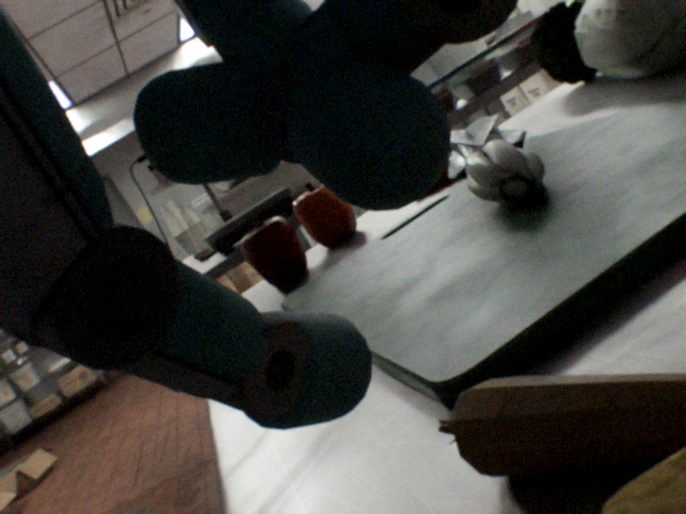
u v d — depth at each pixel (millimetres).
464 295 433
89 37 5818
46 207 95
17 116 90
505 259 453
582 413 219
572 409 222
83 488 4769
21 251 96
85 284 102
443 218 701
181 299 118
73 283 101
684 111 539
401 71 138
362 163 121
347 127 120
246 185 2996
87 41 5881
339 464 348
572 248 398
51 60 5799
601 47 832
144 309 111
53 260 98
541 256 417
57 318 101
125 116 7658
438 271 523
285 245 974
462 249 542
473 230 579
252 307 137
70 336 102
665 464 156
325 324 158
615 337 305
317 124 125
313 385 148
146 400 6402
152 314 112
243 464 426
